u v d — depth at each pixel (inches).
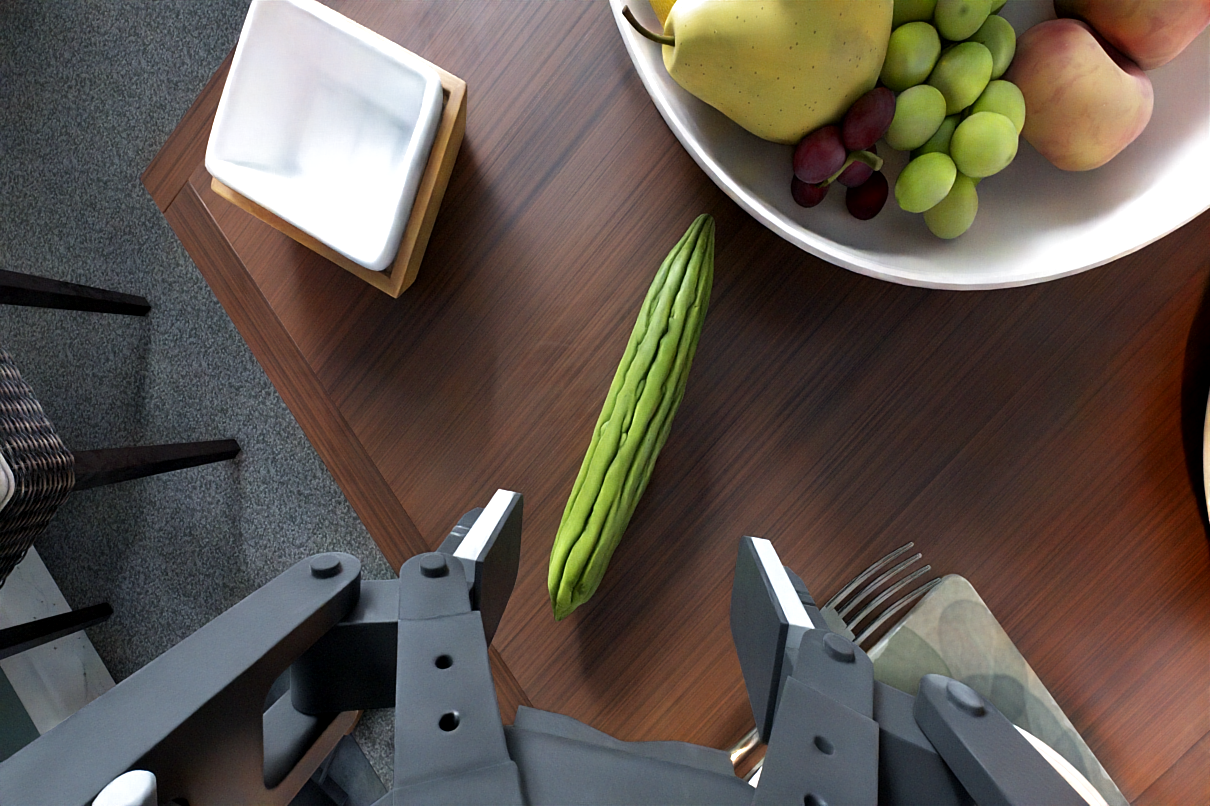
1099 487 9.82
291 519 44.56
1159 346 9.67
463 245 11.36
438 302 11.45
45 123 47.23
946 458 10.16
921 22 7.86
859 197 8.89
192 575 45.84
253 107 10.28
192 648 2.67
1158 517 9.70
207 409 45.47
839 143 8.04
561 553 9.93
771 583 4.23
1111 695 9.83
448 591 3.44
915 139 7.88
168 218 12.28
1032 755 2.80
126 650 46.77
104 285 46.64
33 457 29.81
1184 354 9.62
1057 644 9.94
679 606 10.85
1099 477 9.82
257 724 2.72
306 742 3.21
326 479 44.10
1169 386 9.65
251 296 12.03
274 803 2.92
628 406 9.46
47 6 47.07
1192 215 7.24
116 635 46.89
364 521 11.74
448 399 11.44
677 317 9.47
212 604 45.62
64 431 47.34
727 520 10.70
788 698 2.63
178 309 45.72
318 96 10.70
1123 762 9.82
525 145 11.16
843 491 10.41
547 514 11.19
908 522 10.26
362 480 11.73
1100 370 9.80
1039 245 8.19
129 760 2.08
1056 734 9.79
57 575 47.61
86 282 46.87
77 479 32.03
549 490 11.18
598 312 11.00
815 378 10.45
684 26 7.57
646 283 10.86
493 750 2.11
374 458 11.68
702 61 7.69
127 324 46.39
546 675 11.23
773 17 7.24
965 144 7.58
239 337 44.99
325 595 3.22
